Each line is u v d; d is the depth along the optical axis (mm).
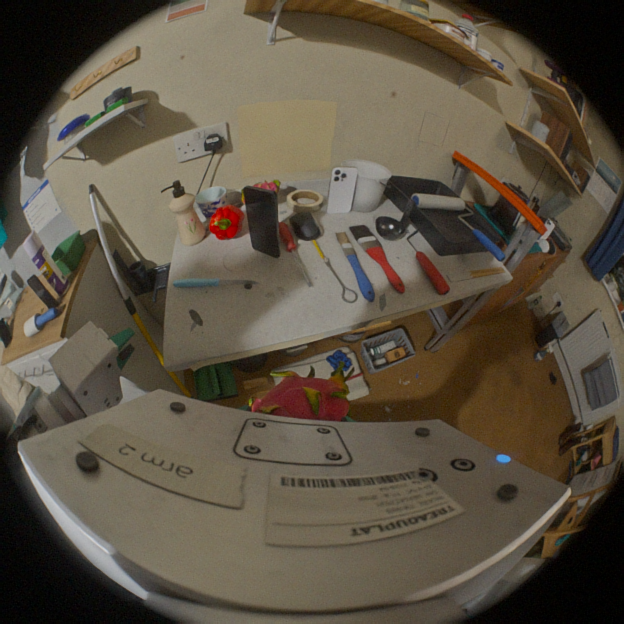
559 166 426
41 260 205
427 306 465
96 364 140
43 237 282
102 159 284
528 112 360
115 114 154
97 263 462
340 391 179
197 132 377
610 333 596
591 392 676
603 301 680
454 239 508
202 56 196
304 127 475
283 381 176
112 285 554
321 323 411
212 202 485
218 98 326
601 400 519
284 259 489
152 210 510
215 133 401
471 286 503
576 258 939
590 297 840
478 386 1161
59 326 270
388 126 514
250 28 163
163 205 517
